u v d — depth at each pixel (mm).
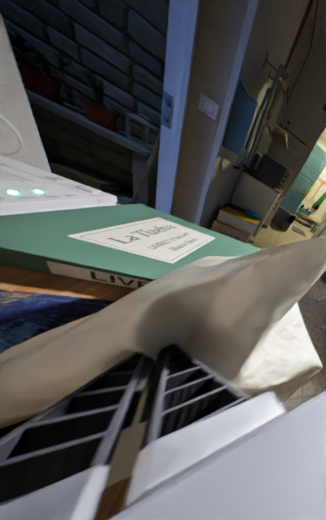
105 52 954
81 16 866
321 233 3063
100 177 1308
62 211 220
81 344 67
